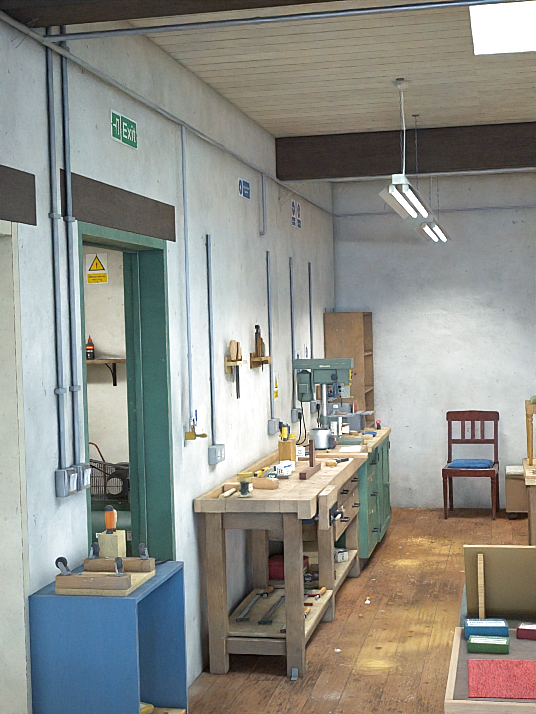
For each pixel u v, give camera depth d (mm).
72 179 3974
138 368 5067
